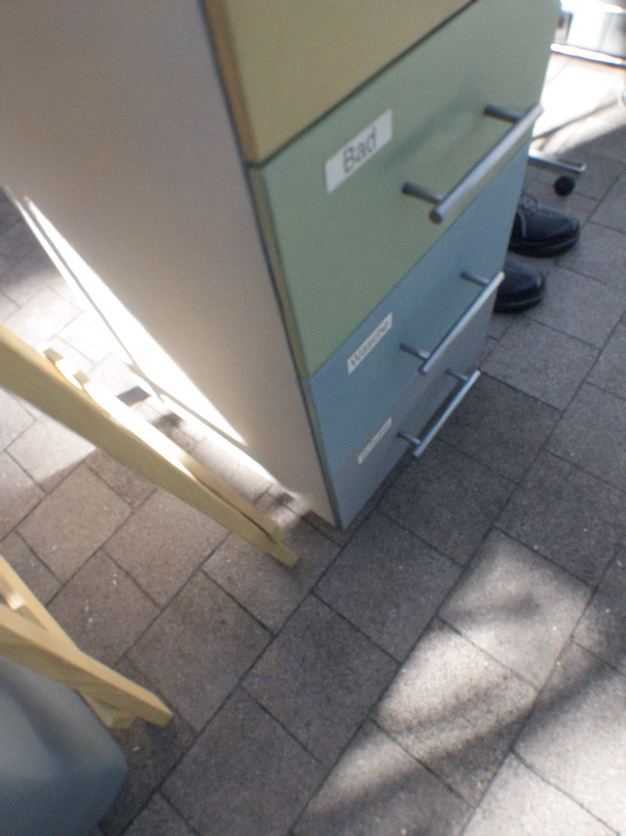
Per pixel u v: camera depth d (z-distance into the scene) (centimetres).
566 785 57.5
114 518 84.8
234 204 28.9
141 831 60.9
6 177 53.5
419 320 54.3
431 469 81.5
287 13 21.7
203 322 46.6
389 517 78.3
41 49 29.8
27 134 41.0
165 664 71.3
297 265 31.9
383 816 58.6
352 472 62.0
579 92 133.0
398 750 62.0
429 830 57.2
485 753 60.5
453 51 33.7
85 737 59.7
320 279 34.8
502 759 59.9
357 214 34.4
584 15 117.5
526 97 47.6
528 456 80.2
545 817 56.2
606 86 133.0
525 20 39.6
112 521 84.6
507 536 74.1
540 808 56.7
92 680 45.7
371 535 77.1
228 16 19.7
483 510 76.7
